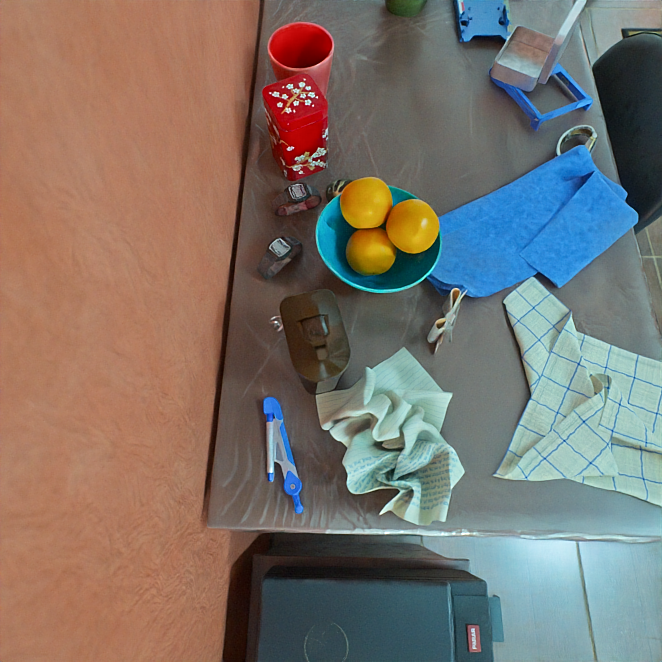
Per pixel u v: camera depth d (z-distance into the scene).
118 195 0.335
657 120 0.756
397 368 0.617
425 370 0.622
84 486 0.297
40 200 0.247
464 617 0.674
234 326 0.645
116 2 0.327
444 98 0.803
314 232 0.702
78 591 0.292
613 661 1.153
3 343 0.222
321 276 0.674
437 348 0.634
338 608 0.660
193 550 0.536
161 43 0.410
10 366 0.227
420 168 0.747
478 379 0.618
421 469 0.569
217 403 0.634
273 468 0.567
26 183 0.236
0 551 0.222
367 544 1.208
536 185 0.710
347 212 0.595
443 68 0.830
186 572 0.511
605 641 1.169
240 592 0.824
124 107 0.342
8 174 0.223
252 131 0.775
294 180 0.736
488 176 0.742
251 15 0.823
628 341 0.638
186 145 0.484
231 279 0.705
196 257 0.526
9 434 0.227
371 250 0.600
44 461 0.255
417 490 0.516
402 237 0.576
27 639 0.243
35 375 0.246
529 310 0.652
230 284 0.699
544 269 0.663
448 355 0.630
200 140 0.532
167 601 0.453
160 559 0.432
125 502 0.356
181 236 0.473
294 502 0.553
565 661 1.154
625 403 0.590
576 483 0.569
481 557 1.239
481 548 1.247
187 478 0.508
